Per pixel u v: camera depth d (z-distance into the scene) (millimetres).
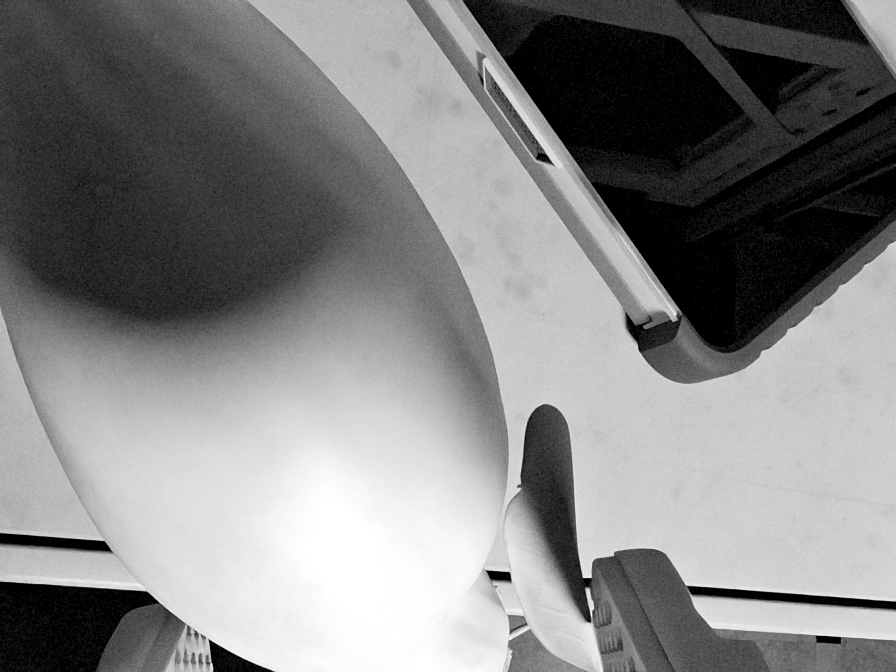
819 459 432
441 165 407
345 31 404
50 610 1186
